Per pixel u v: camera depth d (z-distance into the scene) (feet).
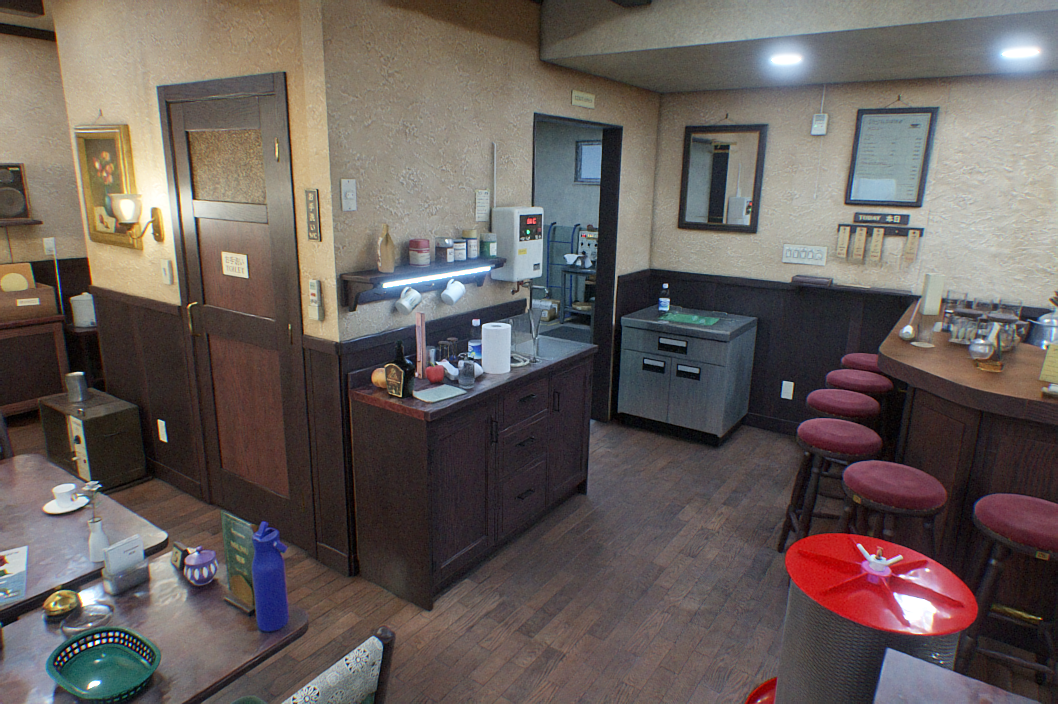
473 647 8.114
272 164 8.709
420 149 9.305
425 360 9.258
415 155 9.244
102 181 11.387
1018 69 11.284
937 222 12.721
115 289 11.991
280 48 8.189
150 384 11.879
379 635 4.407
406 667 7.764
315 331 8.886
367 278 8.195
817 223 13.934
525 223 10.723
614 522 11.121
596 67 11.918
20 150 14.903
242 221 9.346
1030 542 6.600
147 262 11.129
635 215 15.235
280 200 8.760
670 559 10.072
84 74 11.113
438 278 9.949
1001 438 7.977
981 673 7.846
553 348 11.724
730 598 9.161
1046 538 6.547
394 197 9.045
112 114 10.841
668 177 15.589
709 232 15.285
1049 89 11.426
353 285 8.465
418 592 8.815
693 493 12.202
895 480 7.647
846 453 8.772
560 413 10.874
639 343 14.675
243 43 8.578
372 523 9.096
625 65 11.647
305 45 7.924
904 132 12.700
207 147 9.568
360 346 8.875
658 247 16.072
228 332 10.106
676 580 9.555
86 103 11.267
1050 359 7.827
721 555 10.205
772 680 6.059
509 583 9.402
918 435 9.061
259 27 8.338
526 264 10.947
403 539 8.779
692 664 7.900
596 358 15.427
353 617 8.618
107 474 11.718
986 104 11.956
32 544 6.354
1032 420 7.747
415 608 8.821
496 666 7.807
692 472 13.074
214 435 10.958
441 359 10.209
